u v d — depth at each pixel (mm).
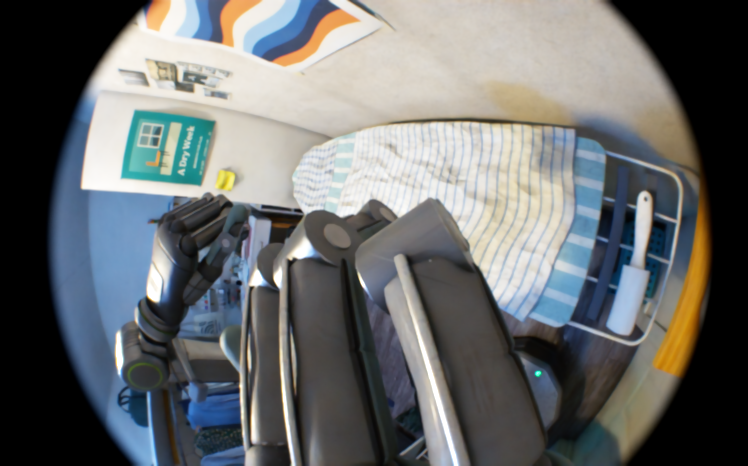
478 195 441
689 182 212
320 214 58
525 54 228
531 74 269
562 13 122
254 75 461
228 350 86
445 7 191
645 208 196
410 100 539
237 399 1272
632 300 199
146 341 161
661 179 295
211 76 437
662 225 509
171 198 1517
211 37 257
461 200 467
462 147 464
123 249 1236
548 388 716
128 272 1297
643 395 358
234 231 191
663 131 173
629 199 541
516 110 413
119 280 1227
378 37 294
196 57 322
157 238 172
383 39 298
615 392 583
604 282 268
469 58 295
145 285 1445
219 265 198
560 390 676
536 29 168
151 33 178
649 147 238
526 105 374
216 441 884
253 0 183
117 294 1215
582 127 339
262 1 189
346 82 494
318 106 695
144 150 541
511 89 341
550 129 328
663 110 139
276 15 230
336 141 787
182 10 157
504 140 398
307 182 911
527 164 368
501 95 378
